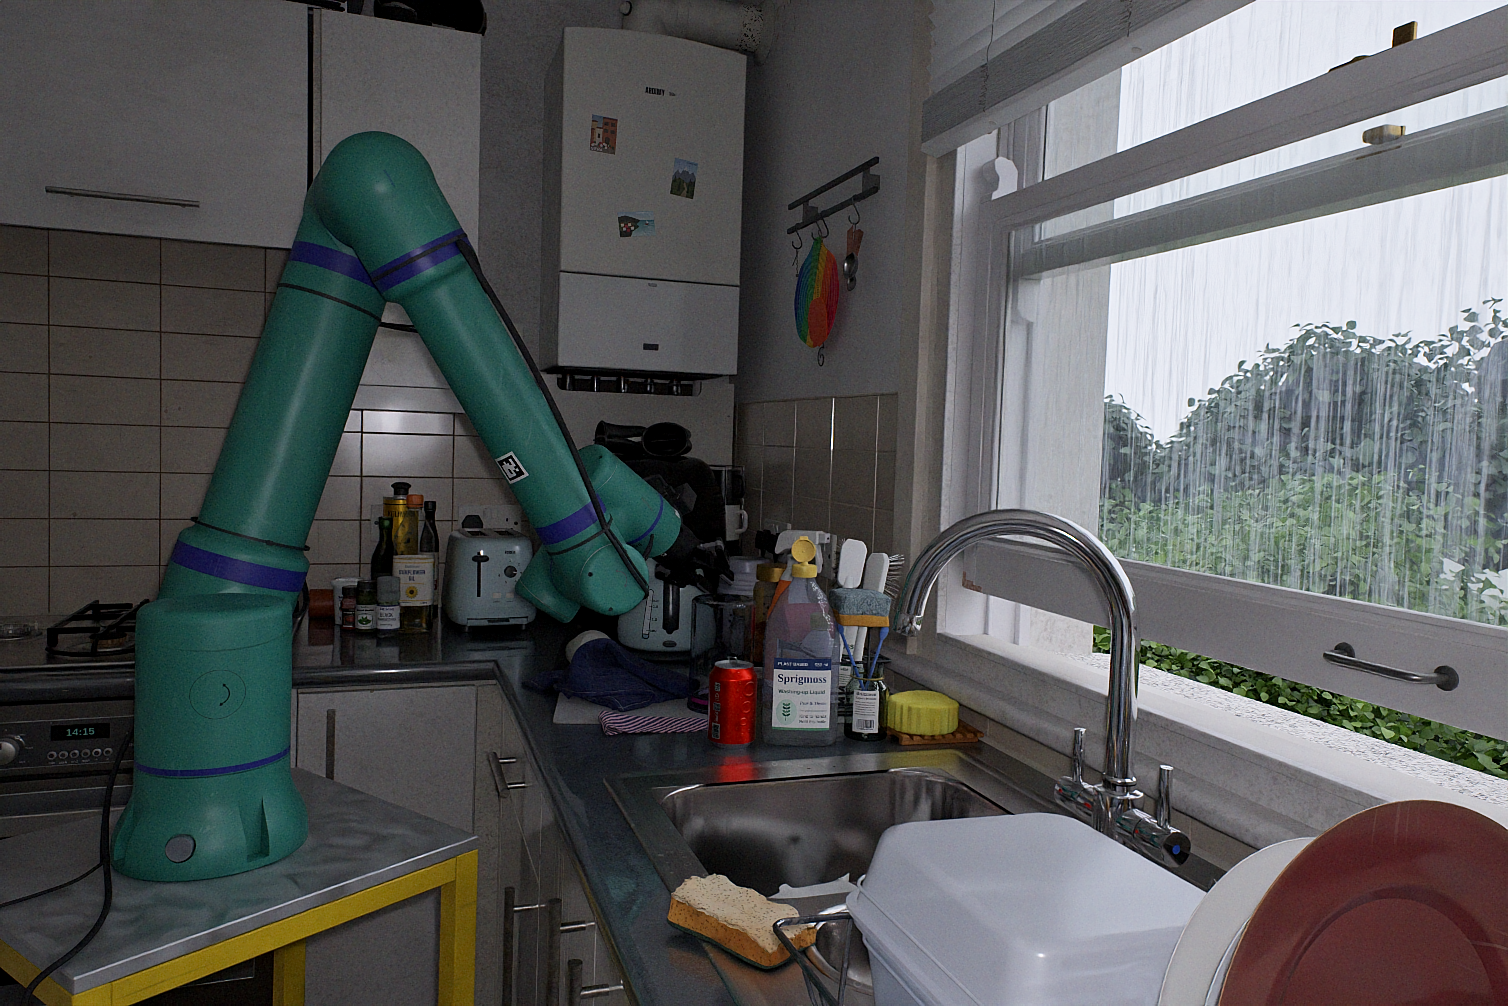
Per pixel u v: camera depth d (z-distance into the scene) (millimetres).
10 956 1034
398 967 1933
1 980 1745
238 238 2034
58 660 1802
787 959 849
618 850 1075
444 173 2148
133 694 1755
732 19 2417
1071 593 1406
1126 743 1059
